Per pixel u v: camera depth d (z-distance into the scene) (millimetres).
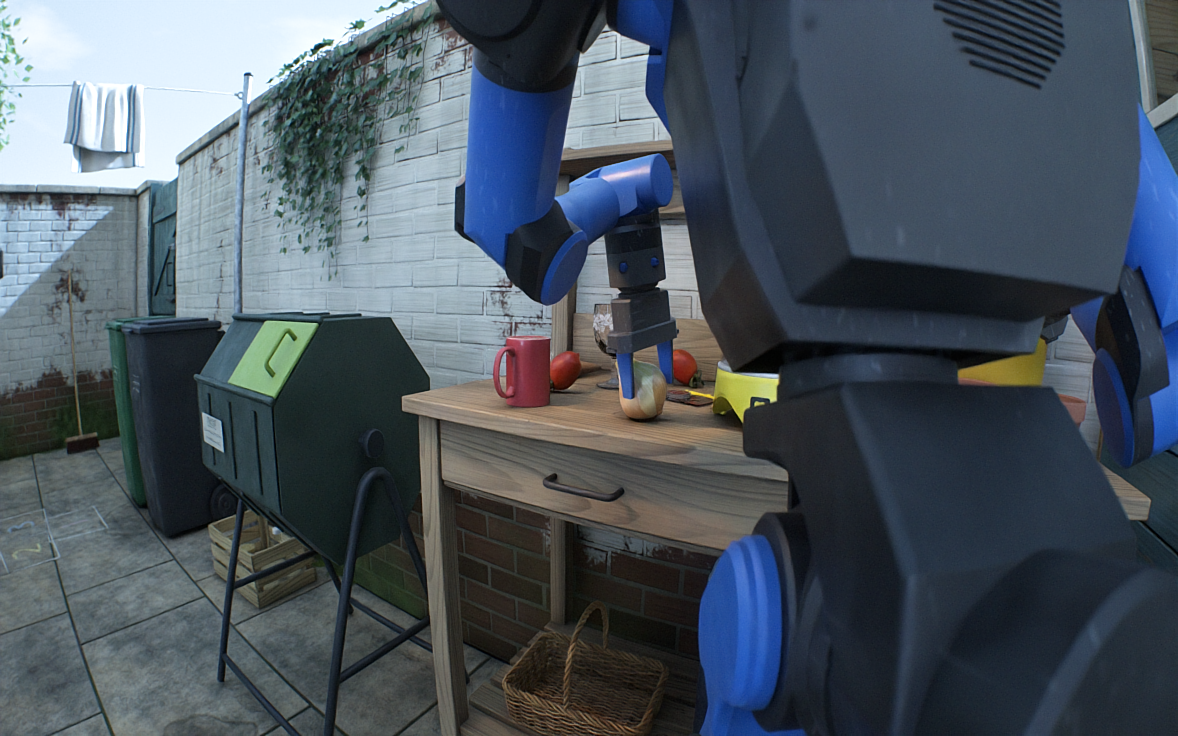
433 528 976
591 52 1360
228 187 2463
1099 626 87
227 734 1129
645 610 1421
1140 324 222
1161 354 211
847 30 156
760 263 232
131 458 2283
